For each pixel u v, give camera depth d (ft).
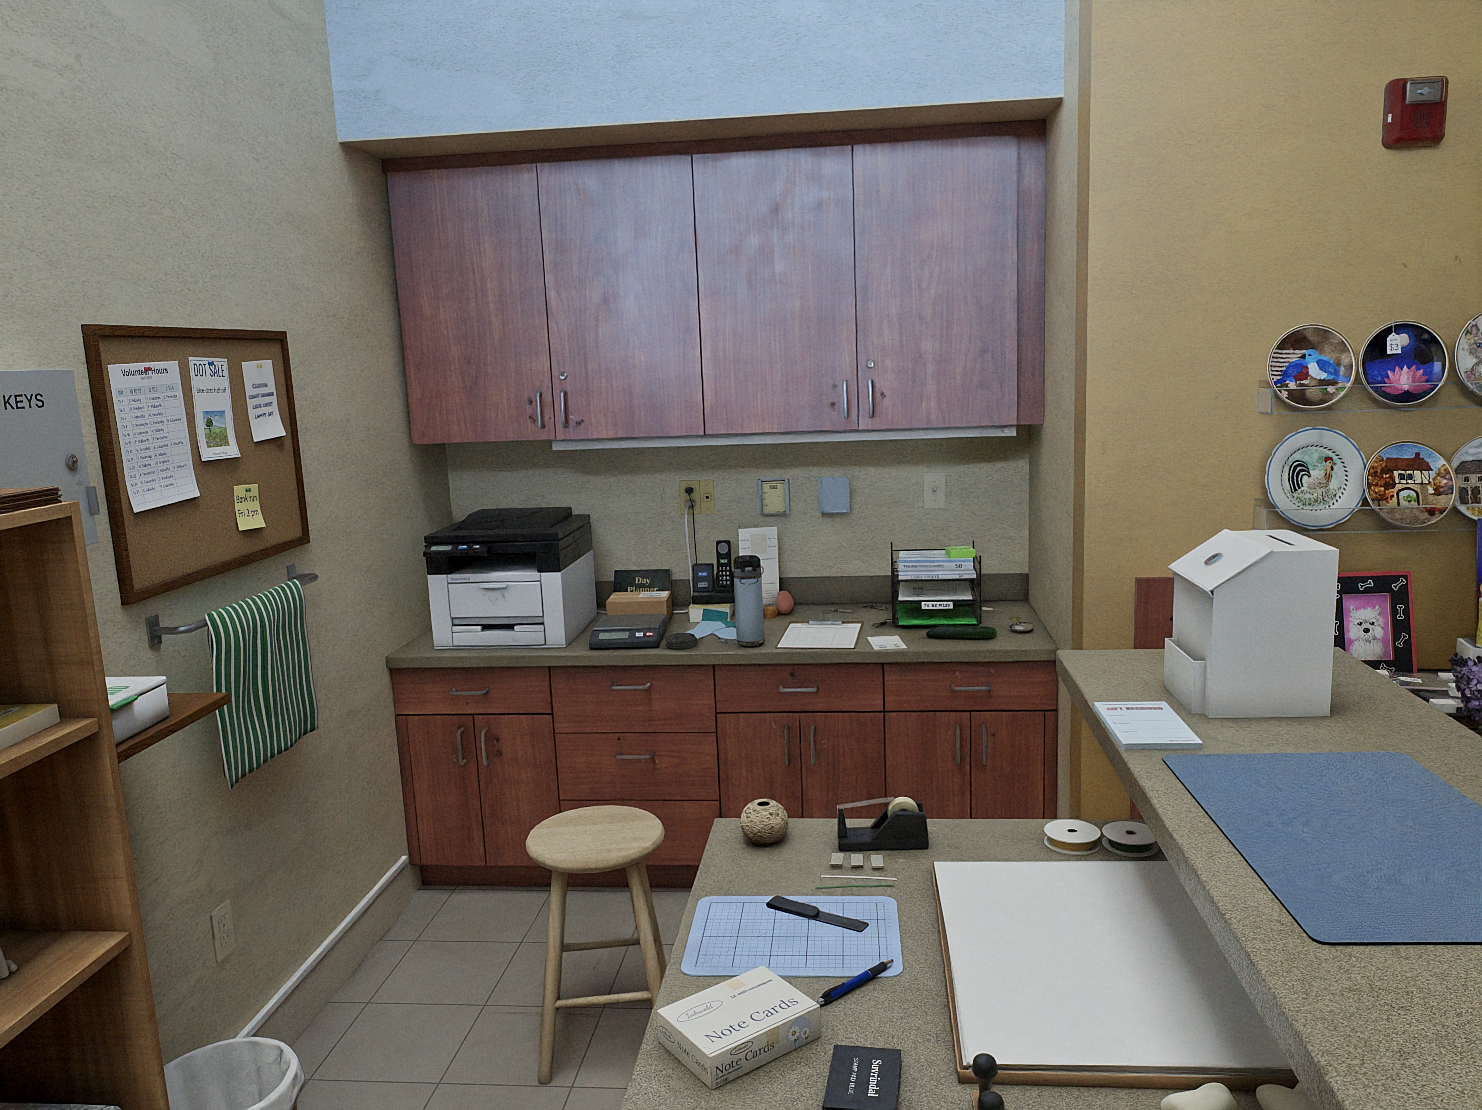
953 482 11.801
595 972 9.609
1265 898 3.375
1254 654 4.927
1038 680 10.113
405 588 11.128
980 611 10.798
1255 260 8.261
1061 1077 4.079
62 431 6.126
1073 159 8.875
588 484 12.190
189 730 7.571
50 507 4.759
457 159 10.695
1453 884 3.395
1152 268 8.341
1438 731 4.718
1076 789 9.324
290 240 9.039
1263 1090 3.836
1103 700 5.303
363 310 10.326
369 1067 8.421
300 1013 8.867
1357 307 8.252
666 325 10.720
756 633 10.381
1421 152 8.020
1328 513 8.272
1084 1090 4.059
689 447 12.007
